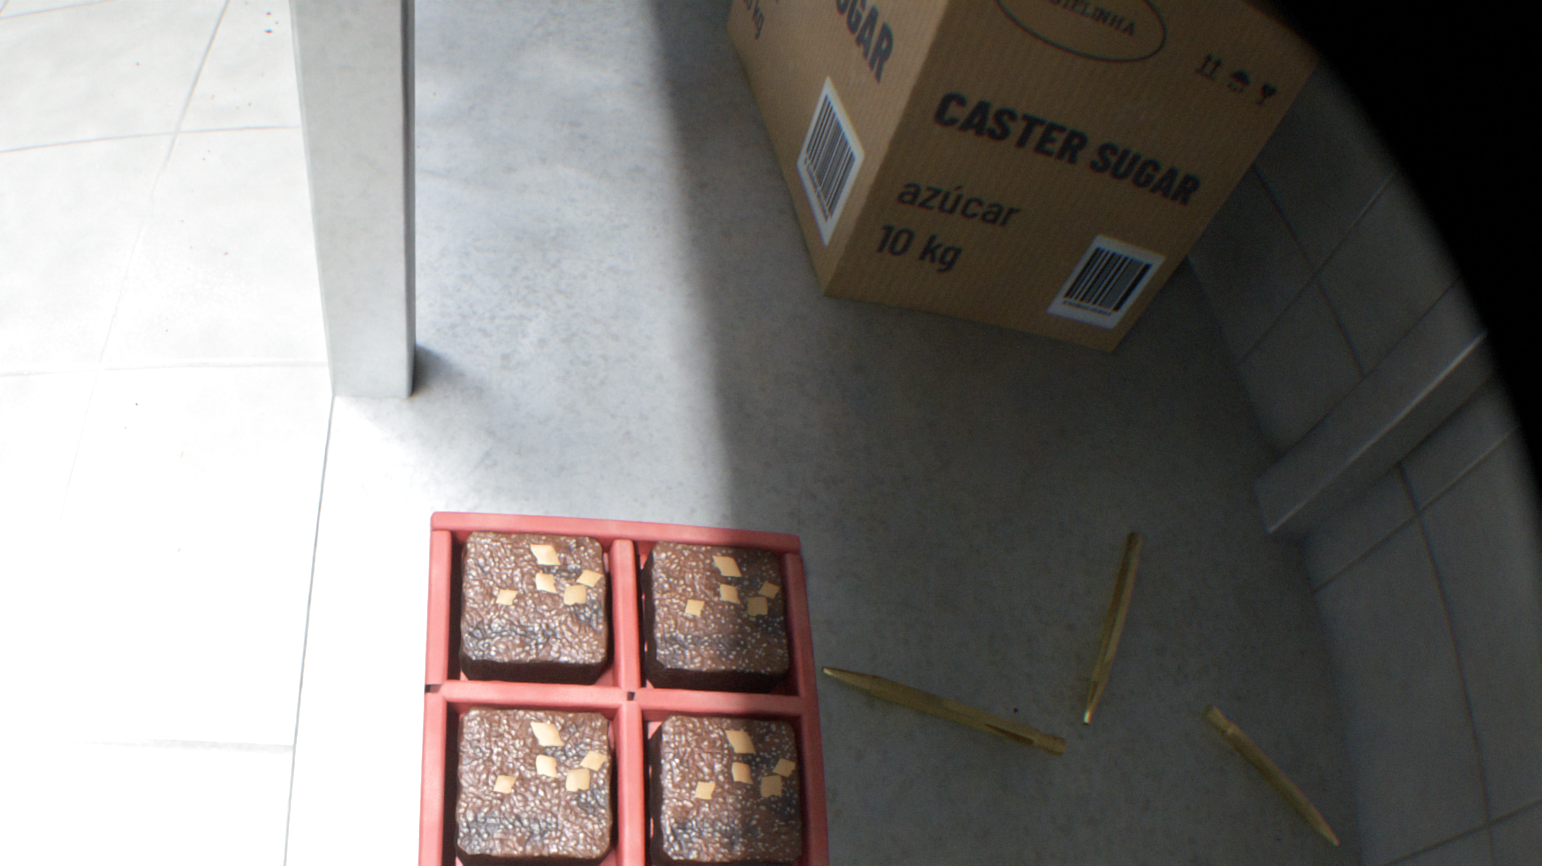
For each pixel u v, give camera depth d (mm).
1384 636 437
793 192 546
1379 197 351
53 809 646
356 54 297
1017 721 454
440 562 450
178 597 689
